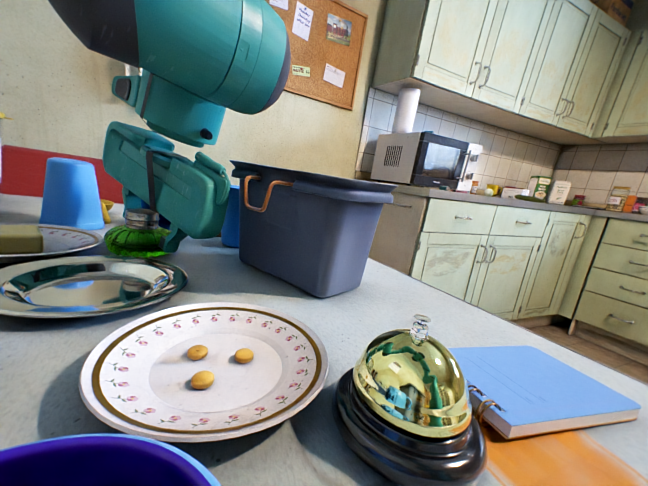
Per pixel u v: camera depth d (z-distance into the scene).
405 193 1.668
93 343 0.236
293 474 0.158
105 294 0.308
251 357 0.225
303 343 0.243
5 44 1.192
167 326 0.244
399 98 1.805
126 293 0.315
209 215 0.373
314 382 0.197
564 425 0.218
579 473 0.190
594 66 2.384
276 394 0.192
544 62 2.121
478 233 1.803
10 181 0.911
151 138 0.417
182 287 0.314
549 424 0.211
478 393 0.222
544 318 2.557
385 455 0.158
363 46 1.833
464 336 0.334
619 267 2.248
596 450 0.210
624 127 2.475
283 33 0.298
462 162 1.816
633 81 2.454
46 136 1.290
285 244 0.392
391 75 1.779
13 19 1.188
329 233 0.342
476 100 1.939
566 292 2.477
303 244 0.370
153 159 0.383
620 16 2.451
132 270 0.361
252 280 0.397
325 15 1.679
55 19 1.232
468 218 1.661
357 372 0.187
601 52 2.376
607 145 2.801
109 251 0.431
